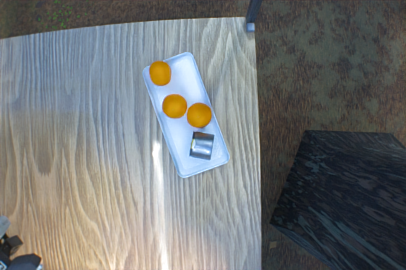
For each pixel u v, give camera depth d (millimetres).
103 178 834
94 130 838
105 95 840
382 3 1594
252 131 837
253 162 835
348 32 1589
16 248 537
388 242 716
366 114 1578
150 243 829
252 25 826
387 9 1593
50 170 835
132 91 840
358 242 858
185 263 827
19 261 463
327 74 1584
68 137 837
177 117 798
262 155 1574
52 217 831
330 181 1216
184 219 831
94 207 832
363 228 865
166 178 834
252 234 829
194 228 830
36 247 829
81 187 834
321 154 1375
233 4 1594
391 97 1580
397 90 1581
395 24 1591
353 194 1010
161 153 836
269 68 1585
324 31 1590
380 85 1582
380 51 1587
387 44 1588
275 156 1573
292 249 1560
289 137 1576
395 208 749
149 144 836
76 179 834
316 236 1142
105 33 845
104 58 843
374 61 1585
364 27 1590
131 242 829
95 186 834
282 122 1578
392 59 1585
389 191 809
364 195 939
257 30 1590
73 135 837
